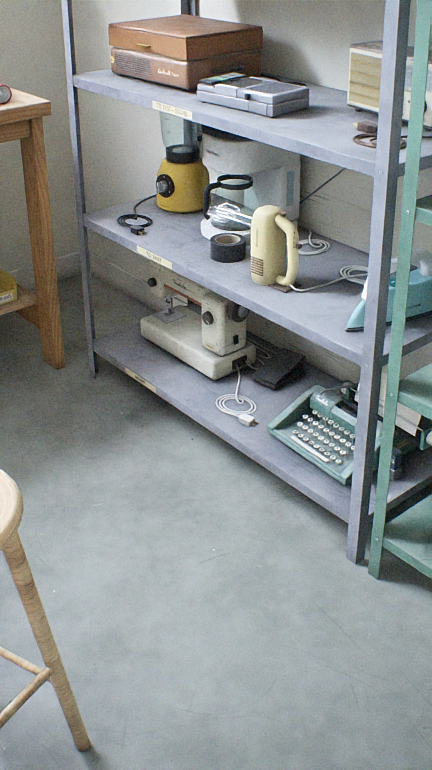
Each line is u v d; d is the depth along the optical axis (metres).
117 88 2.290
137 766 1.582
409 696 1.725
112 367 2.933
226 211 2.210
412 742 1.625
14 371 2.907
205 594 1.991
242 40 2.296
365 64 1.970
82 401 2.741
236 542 2.153
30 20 3.111
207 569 2.066
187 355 2.649
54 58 3.226
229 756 1.603
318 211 2.494
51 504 2.283
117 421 2.640
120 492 2.331
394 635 1.874
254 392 2.543
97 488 2.346
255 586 2.015
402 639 1.863
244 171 2.321
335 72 2.290
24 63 3.154
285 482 2.370
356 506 2.013
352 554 2.076
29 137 2.582
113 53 2.413
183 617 1.927
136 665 1.802
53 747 1.616
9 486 1.357
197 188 2.616
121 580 2.031
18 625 1.899
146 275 3.312
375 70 1.950
